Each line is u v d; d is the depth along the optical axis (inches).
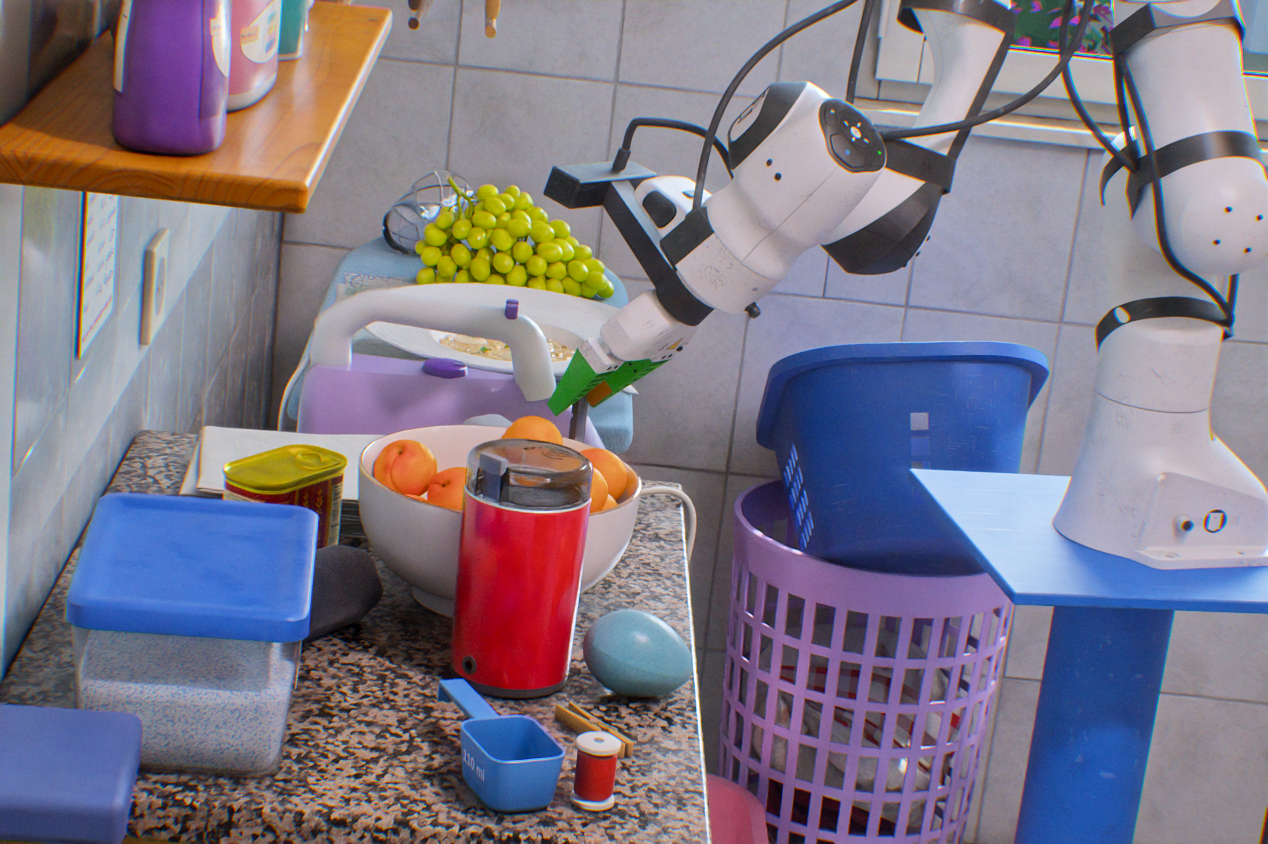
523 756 68.33
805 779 130.14
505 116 134.57
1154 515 99.17
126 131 61.84
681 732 72.26
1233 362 138.75
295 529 70.80
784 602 127.66
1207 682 144.17
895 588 125.26
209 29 61.41
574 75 133.97
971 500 104.29
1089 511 100.47
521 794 66.08
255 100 68.38
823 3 132.98
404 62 133.74
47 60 68.90
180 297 99.78
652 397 139.10
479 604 72.43
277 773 67.15
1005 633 131.04
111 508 70.77
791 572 126.87
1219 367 138.83
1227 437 139.99
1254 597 97.15
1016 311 137.84
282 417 96.48
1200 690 144.31
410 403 95.62
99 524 69.54
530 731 68.15
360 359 97.27
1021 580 96.17
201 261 105.04
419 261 120.80
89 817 59.32
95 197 77.71
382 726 70.53
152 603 64.83
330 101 70.23
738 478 140.48
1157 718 144.80
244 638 64.93
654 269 86.87
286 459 80.38
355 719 70.76
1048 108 136.79
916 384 122.91
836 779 130.36
